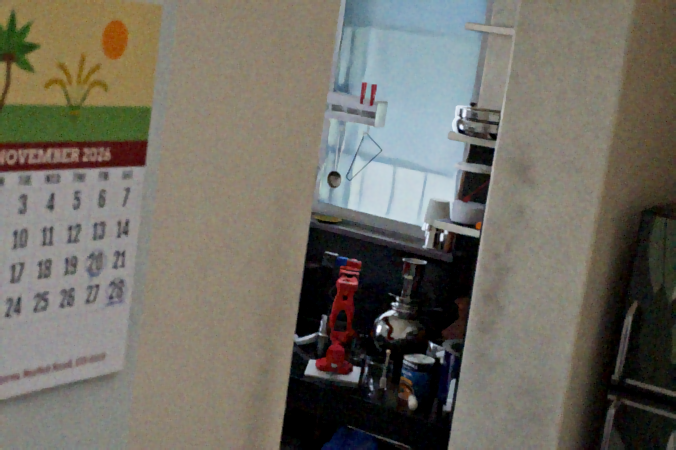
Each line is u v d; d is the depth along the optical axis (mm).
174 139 1436
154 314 1474
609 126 2653
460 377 2892
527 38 2740
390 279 4022
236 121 1528
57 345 1327
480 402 2868
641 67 2709
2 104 1194
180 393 1550
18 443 1327
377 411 3384
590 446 2974
